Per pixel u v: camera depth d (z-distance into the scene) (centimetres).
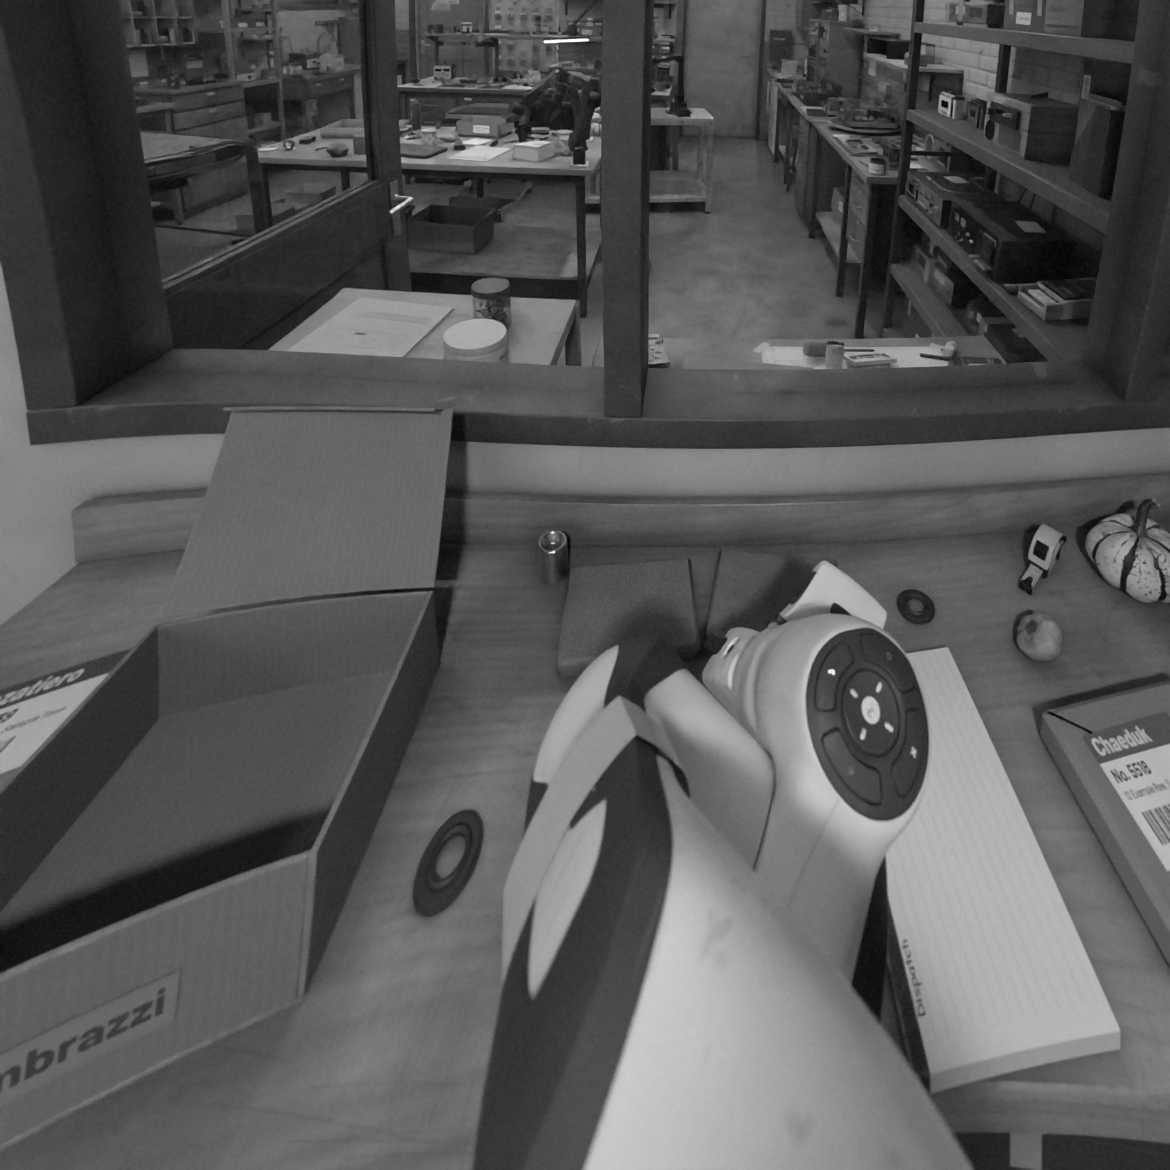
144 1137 40.9
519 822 49.4
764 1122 13.5
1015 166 176.0
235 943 41.8
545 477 75.3
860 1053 14.5
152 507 70.1
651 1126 14.3
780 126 676.4
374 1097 40.7
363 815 47.1
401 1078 41.0
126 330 72.7
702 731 30.6
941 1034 41.8
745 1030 14.7
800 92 518.6
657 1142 14.1
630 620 63.9
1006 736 56.6
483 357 92.6
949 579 73.1
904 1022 41.9
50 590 68.2
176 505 70.3
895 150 306.0
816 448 77.4
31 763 47.5
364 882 47.1
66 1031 40.9
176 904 40.6
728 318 325.3
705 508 75.9
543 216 462.0
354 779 45.1
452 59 738.0
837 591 44.8
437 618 64.6
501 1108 16.3
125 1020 41.4
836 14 590.6
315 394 72.1
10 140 62.0
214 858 48.7
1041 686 61.0
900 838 48.7
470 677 59.1
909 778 28.0
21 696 59.5
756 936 16.3
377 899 46.4
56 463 70.0
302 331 107.2
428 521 60.4
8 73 60.8
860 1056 14.4
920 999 42.6
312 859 41.6
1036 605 69.7
